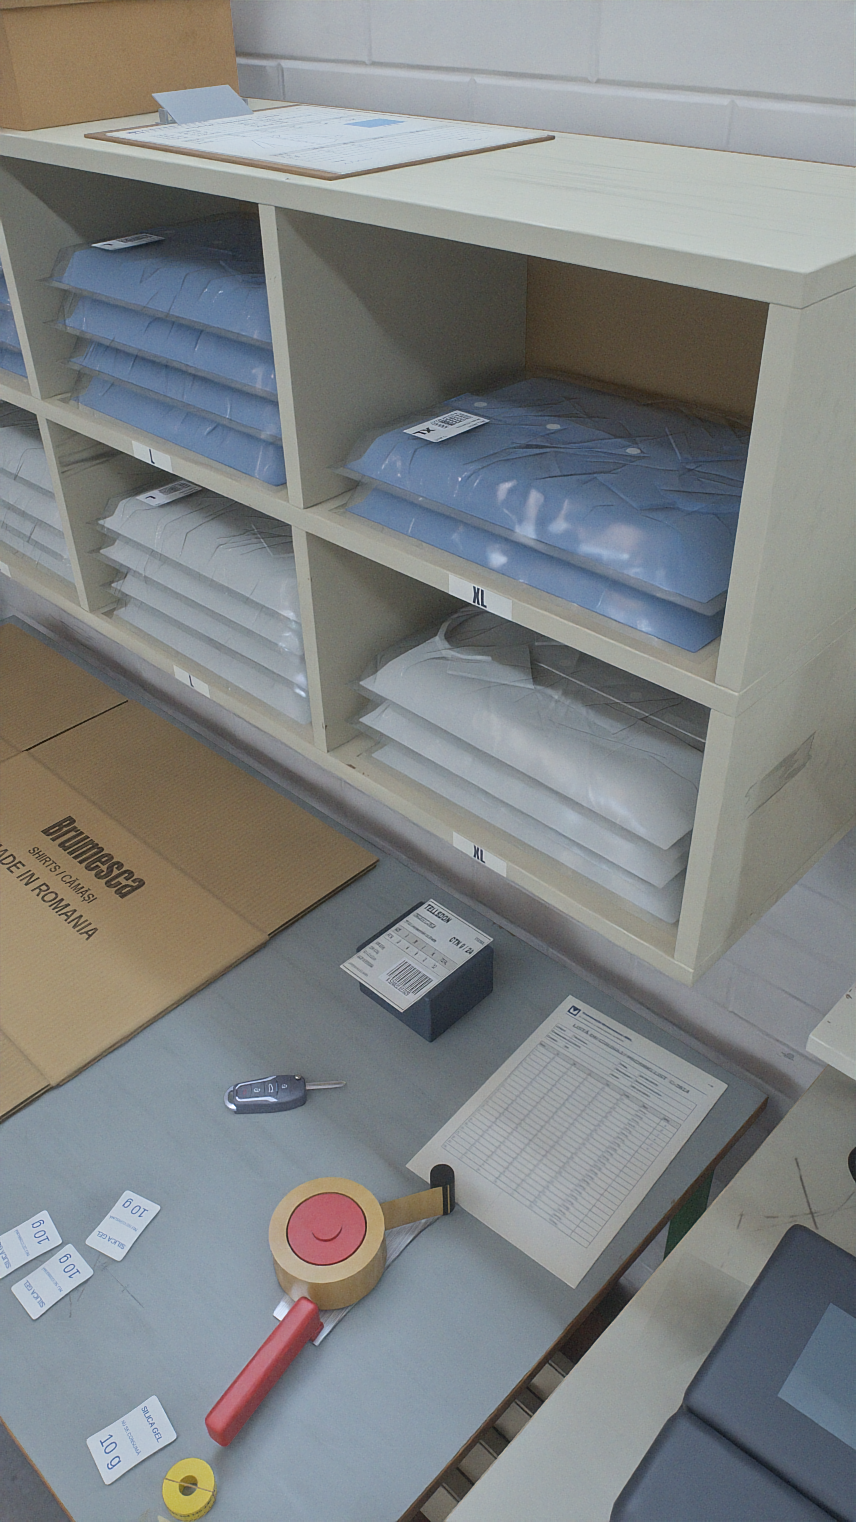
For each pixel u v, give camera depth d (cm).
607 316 95.7
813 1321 77.4
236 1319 104.6
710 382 91.7
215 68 108.4
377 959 130.3
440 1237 110.8
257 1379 95.8
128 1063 128.5
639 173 75.7
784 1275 80.0
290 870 152.2
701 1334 92.7
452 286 93.4
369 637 103.8
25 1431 96.9
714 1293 95.5
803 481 63.5
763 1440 71.3
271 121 96.2
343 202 73.2
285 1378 100.2
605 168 77.4
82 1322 104.6
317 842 156.7
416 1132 120.5
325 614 98.3
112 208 111.3
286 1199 108.5
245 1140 120.1
